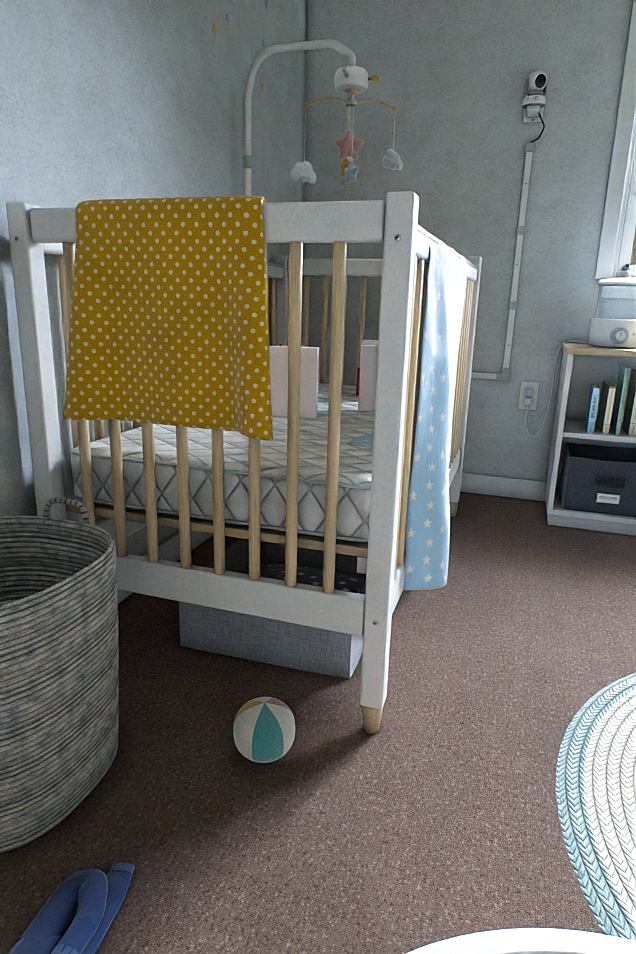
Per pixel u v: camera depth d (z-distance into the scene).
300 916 0.828
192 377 1.100
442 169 2.433
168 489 1.242
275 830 0.961
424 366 1.193
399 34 2.363
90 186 1.390
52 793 0.931
